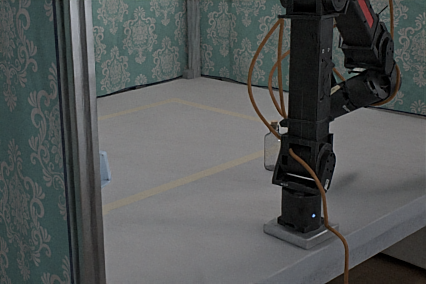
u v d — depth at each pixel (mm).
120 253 1037
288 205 1042
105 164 1312
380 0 1684
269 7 1971
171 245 1054
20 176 786
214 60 2198
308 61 1003
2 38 770
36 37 705
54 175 725
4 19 755
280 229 1050
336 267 1065
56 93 691
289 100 1037
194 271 970
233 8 2085
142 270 982
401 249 2605
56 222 740
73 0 676
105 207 1214
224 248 1034
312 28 990
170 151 1499
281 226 1060
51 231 752
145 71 2142
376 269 2640
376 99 1173
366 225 1084
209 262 993
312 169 1022
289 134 1046
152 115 1798
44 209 755
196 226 1115
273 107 1807
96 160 725
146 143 1565
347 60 1211
